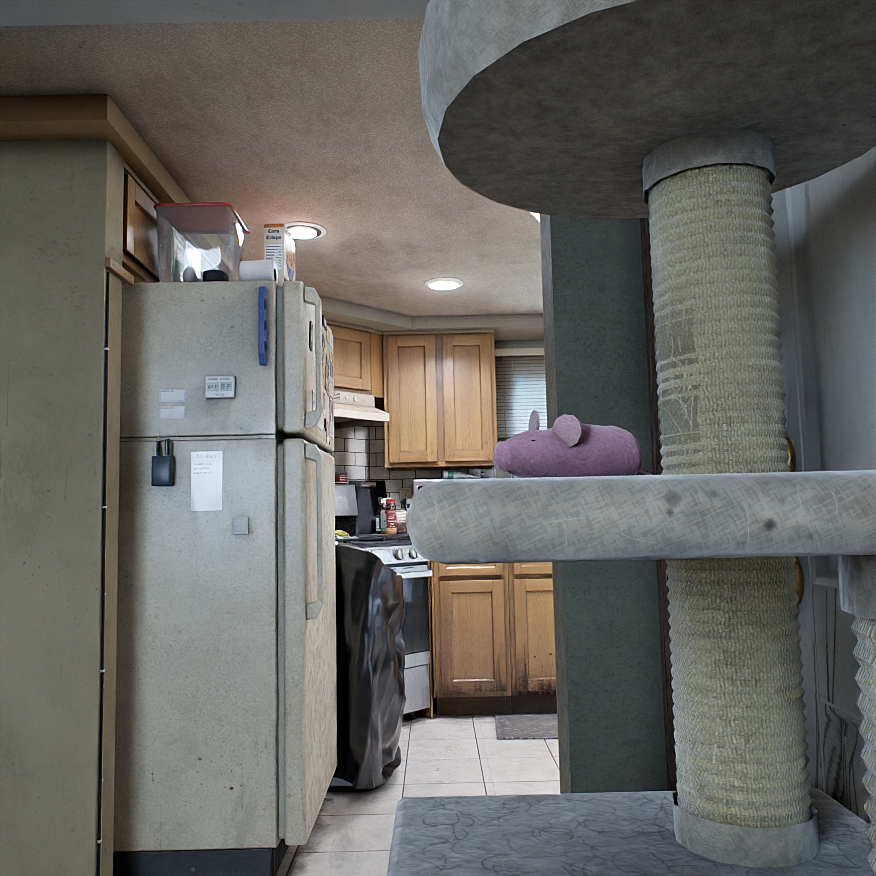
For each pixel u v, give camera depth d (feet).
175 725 7.382
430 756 11.271
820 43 1.533
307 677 7.533
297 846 8.259
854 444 2.679
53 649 6.816
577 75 1.626
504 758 11.099
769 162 1.910
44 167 7.224
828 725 2.906
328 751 8.839
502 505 0.664
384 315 14.322
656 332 1.977
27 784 6.710
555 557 0.674
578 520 0.660
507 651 13.450
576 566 4.131
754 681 1.762
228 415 7.659
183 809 7.311
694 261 1.877
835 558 2.868
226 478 7.601
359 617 9.820
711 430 1.827
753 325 1.834
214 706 7.399
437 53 1.708
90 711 6.768
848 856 1.759
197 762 7.351
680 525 0.661
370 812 9.175
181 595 7.495
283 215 9.760
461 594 13.496
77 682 6.790
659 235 1.971
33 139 7.218
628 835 1.901
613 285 4.274
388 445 14.784
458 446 14.740
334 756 9.331
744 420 1.816
